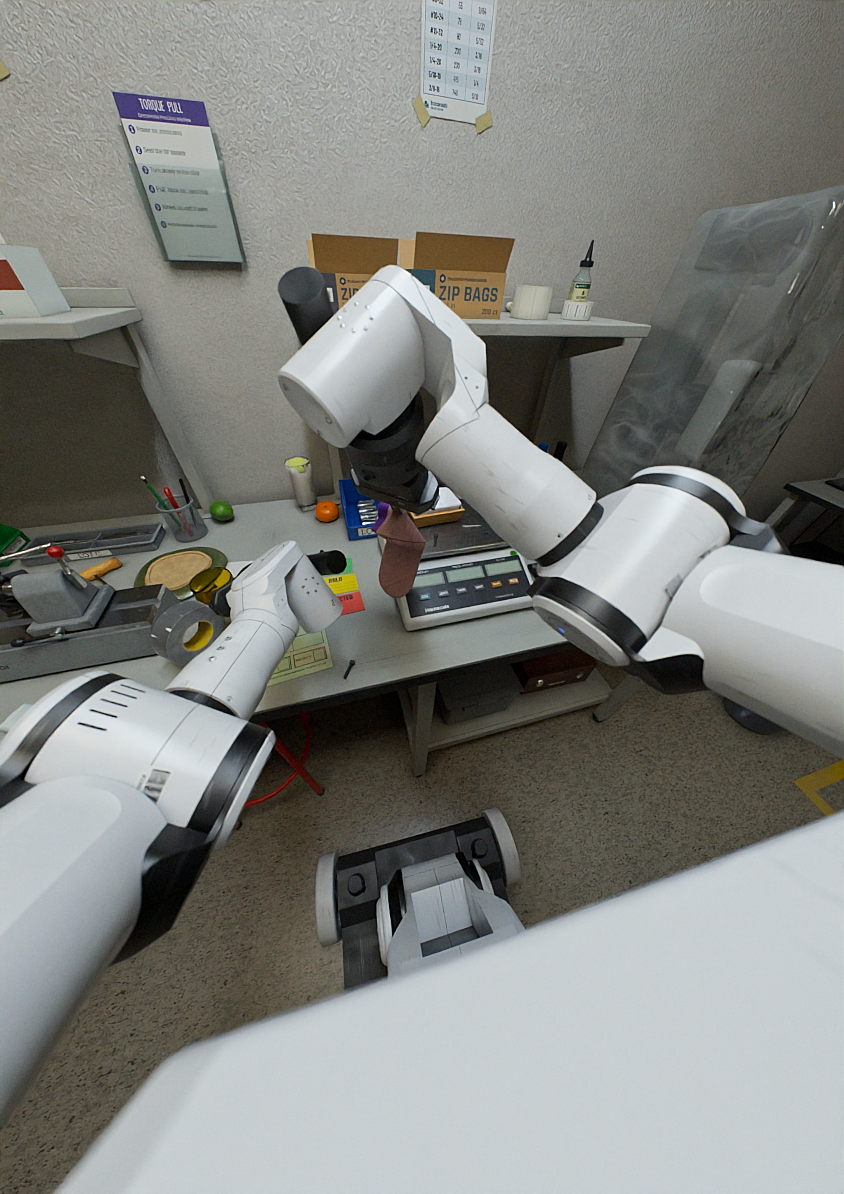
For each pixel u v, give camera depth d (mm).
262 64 528
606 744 1345
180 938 917
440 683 1121
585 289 766
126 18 471
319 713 1405
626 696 1230
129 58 493
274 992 852
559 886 1022
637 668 210
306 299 222
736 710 1404
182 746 192
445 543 696
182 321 715
